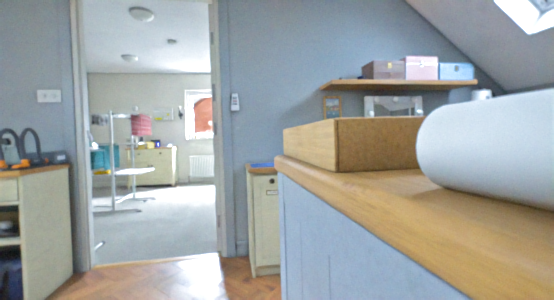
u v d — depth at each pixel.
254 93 1.946
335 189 0.189
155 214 3.127
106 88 5.117
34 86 1.713
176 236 2.384
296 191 0.320
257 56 1.945
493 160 0.099
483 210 0.099
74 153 1.746
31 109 1.713
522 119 0.091
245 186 1.948
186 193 4.312
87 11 2.715
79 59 1.773
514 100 0.100
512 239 0.074
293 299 0.364
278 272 1.675
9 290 1.426
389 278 0.134
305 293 0.301
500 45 1.961
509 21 1.773
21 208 1.353
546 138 0.083
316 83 2.022
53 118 1.734
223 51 1.891
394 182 0.162
